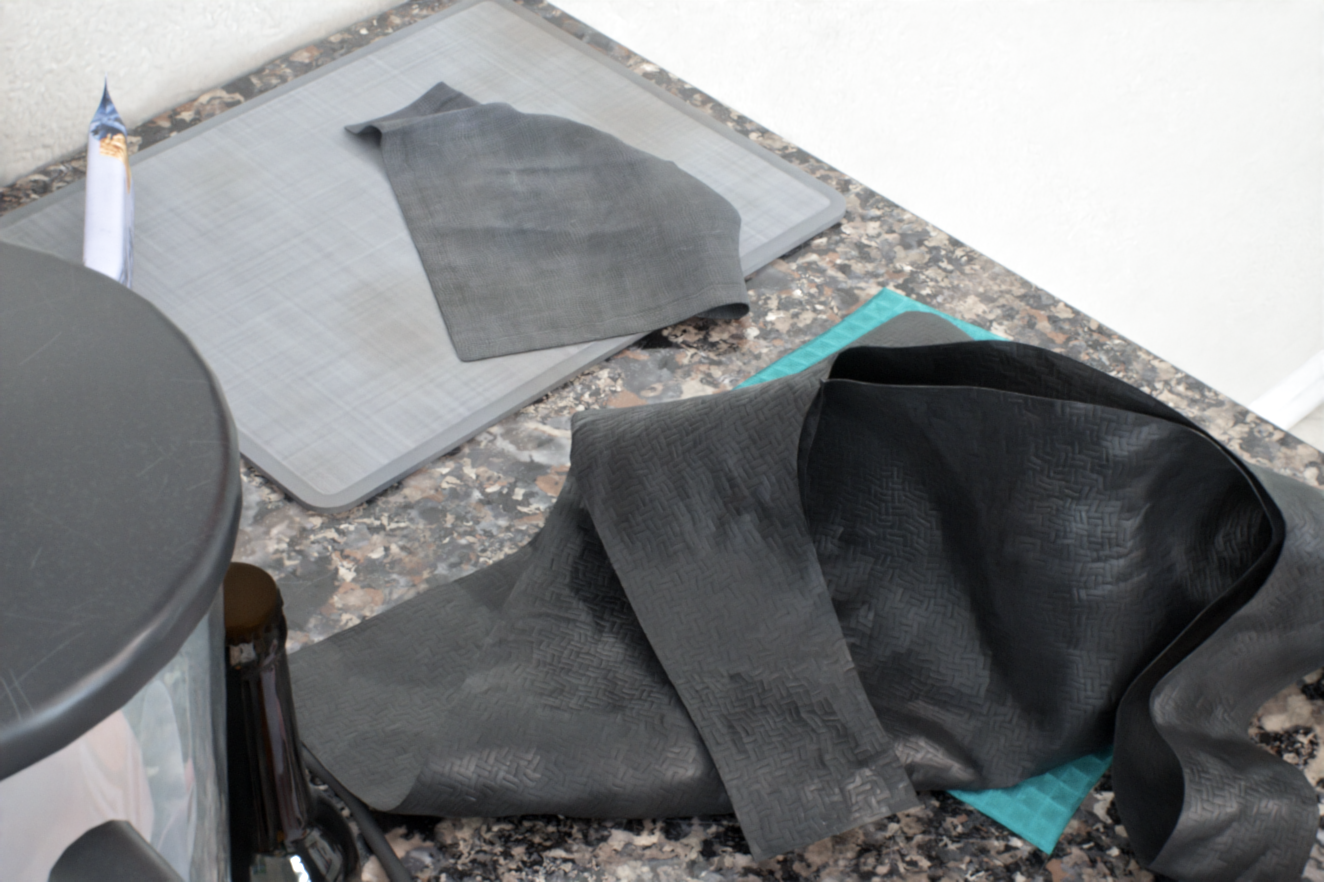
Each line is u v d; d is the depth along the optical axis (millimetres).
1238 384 2320
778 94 1559
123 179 1046
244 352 1043
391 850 848
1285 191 2181
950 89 1701
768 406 890
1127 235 2002
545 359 1046
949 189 1766
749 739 862
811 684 878
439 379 1034
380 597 944
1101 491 839
